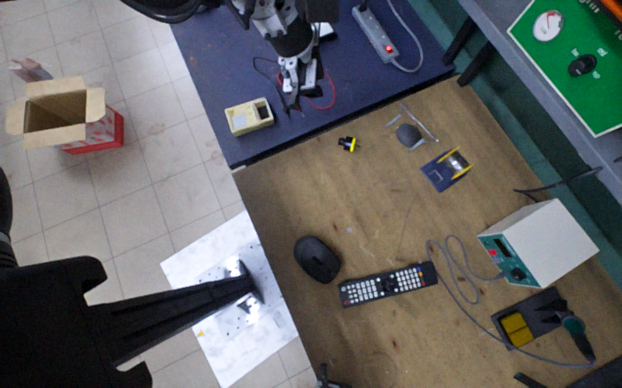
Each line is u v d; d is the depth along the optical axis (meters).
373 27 0.731
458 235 0.608
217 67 0.725
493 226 0.596
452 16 0.680
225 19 0.769
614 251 0.561
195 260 0.857
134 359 1.196
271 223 0.612
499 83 0.638
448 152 0.606
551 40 0.341
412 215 0.619
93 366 0.196
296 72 0.329
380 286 0.558
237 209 1.381
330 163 0.652
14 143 1.472
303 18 0.293
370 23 0.735
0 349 0.154
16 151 1.460
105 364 0.206
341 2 0.788
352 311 0.564
